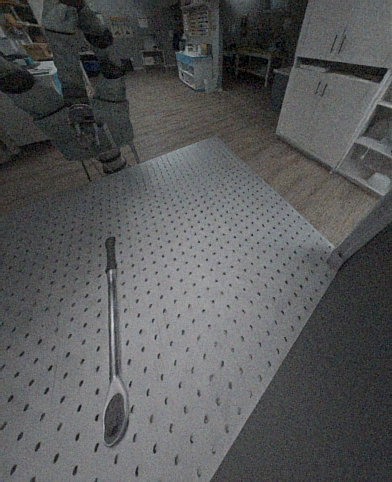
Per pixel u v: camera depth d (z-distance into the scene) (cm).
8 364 28.8
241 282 38.6
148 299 36.0
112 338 30.3
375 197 144.6
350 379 12.3
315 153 174.7
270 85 450.6
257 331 32.3
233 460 19.6
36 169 168.1
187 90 402.1
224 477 18.7
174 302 36.2
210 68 384.2
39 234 47.1
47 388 27.0
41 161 178.5
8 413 25.1
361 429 9.0
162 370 28.5
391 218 29.7
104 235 47.1
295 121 185.9
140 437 23.7
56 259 42.0
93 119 61.7
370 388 10.3
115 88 81.8
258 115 285.4
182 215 52.5
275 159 186.4
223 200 57.4
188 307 35.8
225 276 39.5
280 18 416.7
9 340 31.0
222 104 326.9
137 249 44.2
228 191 60.7
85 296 36.3
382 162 156.2
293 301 36.0
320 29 138.7
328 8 129.8
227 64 670.0
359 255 33.4
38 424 24.4
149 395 26.5
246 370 28.6
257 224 50.4
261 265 41.5
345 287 27.4
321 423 11.8
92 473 21.8
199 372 28.3
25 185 150.7
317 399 14.0
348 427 9.8
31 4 61.2
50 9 47.2
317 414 12.8
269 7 452.8
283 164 179.5
